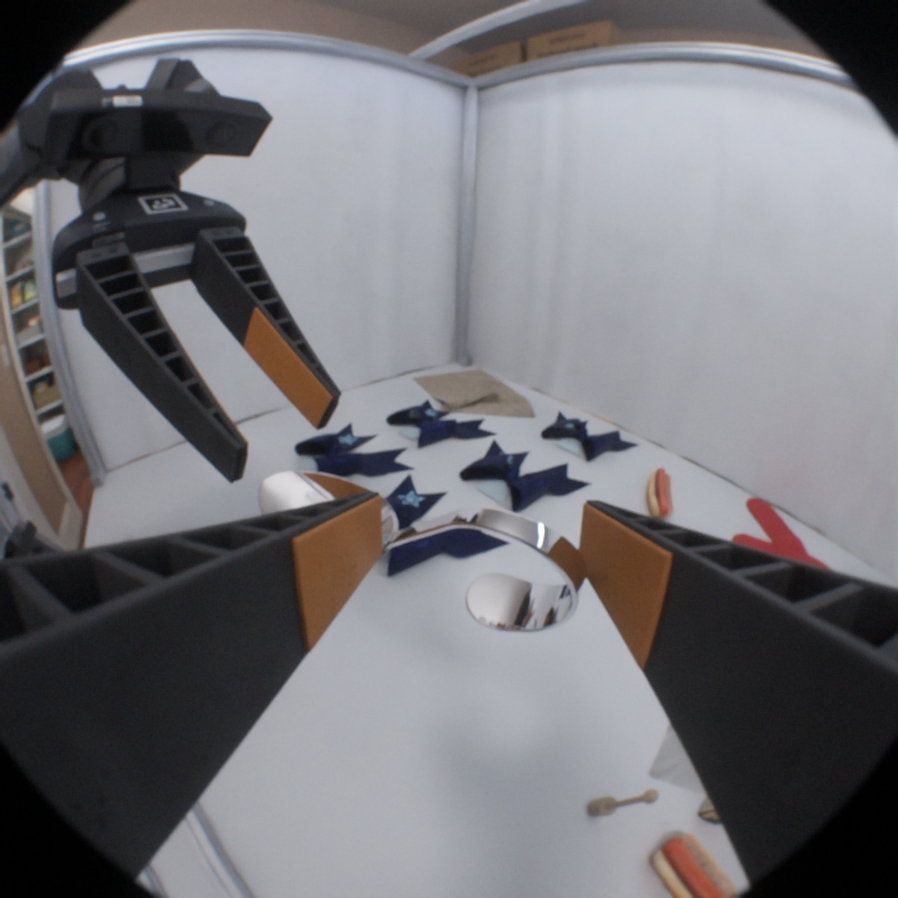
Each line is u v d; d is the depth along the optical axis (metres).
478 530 0.513
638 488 0.607
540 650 0.344
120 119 0.056
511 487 0.562
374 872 0.127
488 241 0.935
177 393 0.086
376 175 0.724
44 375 1.787
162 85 0.084
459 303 1.070
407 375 1.057
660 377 0.700
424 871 0.132
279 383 0.133
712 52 0.240
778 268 0.411
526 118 0.666
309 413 0.131
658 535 0.055
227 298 0.129
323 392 0.123
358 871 0.126
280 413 0.821
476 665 0.330
